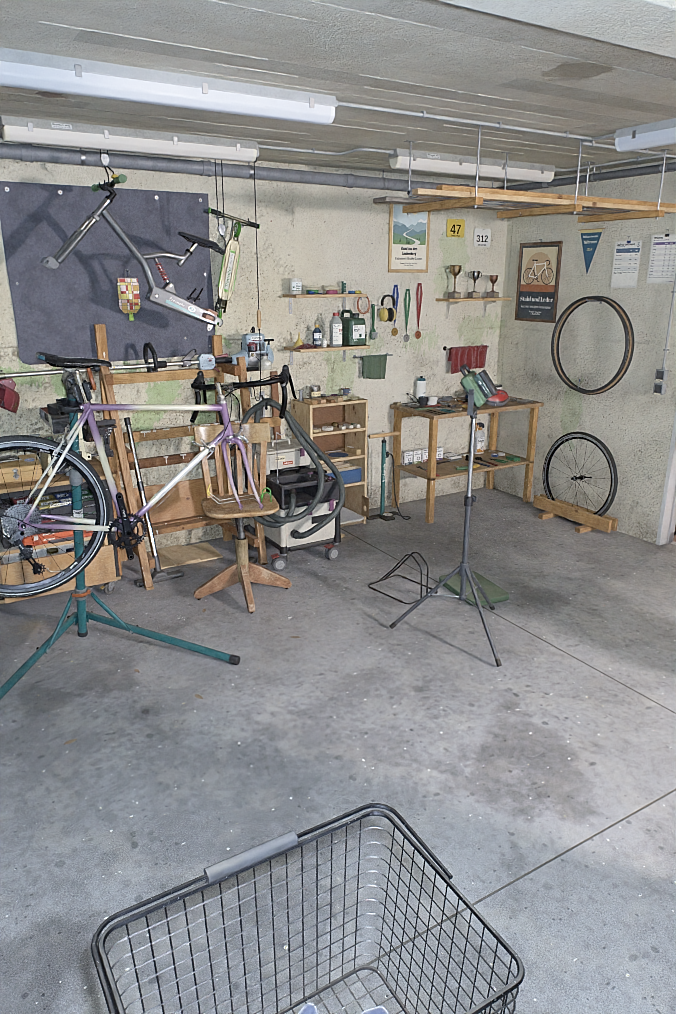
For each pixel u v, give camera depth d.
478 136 3.405
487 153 4.211
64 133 3.361
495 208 4.082
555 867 2.248
